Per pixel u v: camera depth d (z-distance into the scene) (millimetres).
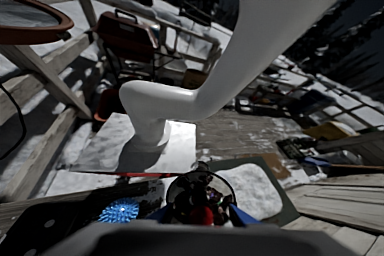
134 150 342
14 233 160
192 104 175
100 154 310
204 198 102
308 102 2673
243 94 2698
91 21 1123
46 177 697
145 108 163
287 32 73
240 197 476
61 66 727
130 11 1084
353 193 914
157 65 1709
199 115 190
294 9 63
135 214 208
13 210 190
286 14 66
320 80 2563
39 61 564
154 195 265
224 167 586
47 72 605
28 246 157
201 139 1369
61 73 959
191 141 440
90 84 1056
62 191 711
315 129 2212
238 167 609
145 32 944
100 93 1292
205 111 178
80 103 873
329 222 579
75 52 859
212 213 91
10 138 591
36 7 315
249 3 72
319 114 3310
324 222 583
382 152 1501
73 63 1113
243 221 76
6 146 571
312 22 70
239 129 1757
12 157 579
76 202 199
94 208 221
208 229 55
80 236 50
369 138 1576
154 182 284
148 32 956
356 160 1505
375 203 697
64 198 217
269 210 484
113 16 880
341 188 1050
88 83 1024
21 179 504
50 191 695
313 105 2692
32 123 684
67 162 783
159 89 158
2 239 155
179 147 404
